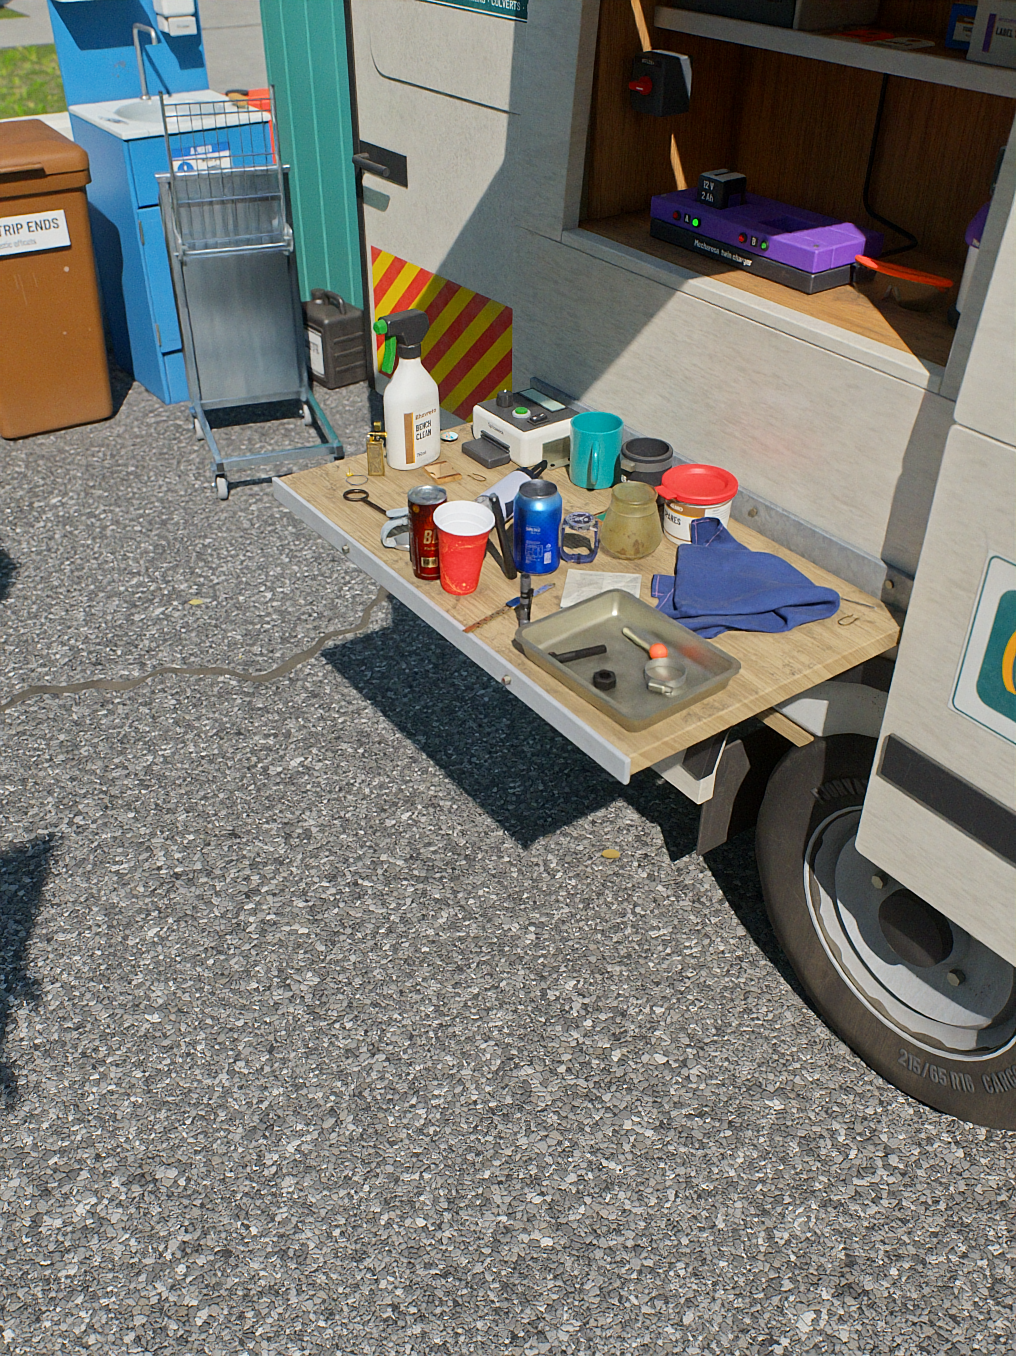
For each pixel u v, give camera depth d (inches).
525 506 65.41
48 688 117.96
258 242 149.94
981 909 65.72
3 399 157.06
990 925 65.59
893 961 80.78
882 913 77.10
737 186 73.52
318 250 180.28
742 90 81.59
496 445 79.43
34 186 144.68
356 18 101.77
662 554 69.97
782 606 63.98
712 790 87.36
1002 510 56.30
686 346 72.44
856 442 64.51
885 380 61.69
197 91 170.71
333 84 161.69
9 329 152.71
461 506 65.51
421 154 101.28
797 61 77.39
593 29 72.76
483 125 93.85
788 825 81.26
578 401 82.26
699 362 72.00
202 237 147.49
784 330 65.95
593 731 56.87
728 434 72.05
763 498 71.25
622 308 75.90
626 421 79.26
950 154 71.09
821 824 78.93
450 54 93.75
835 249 67.78
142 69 163.74
